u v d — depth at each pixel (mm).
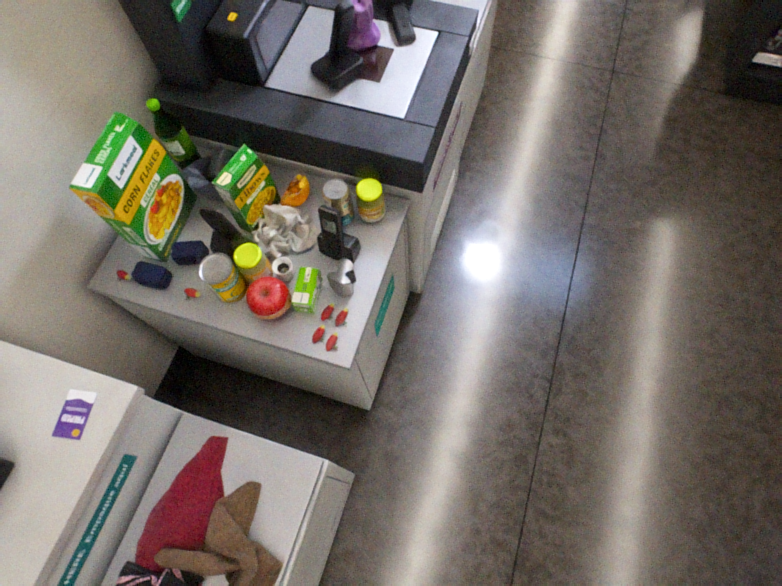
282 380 1621
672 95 2267
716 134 2173
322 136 1149
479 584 1507
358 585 1513
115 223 1045
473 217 2030
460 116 1534
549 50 2396
